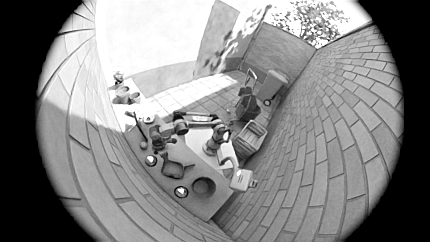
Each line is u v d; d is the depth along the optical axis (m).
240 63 3.681
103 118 0.290
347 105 0.313
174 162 0.586
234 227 0.352
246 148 1.256
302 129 0.716
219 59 2.615
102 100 0.390
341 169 0.181
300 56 2.355
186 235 0.126
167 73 1.710
